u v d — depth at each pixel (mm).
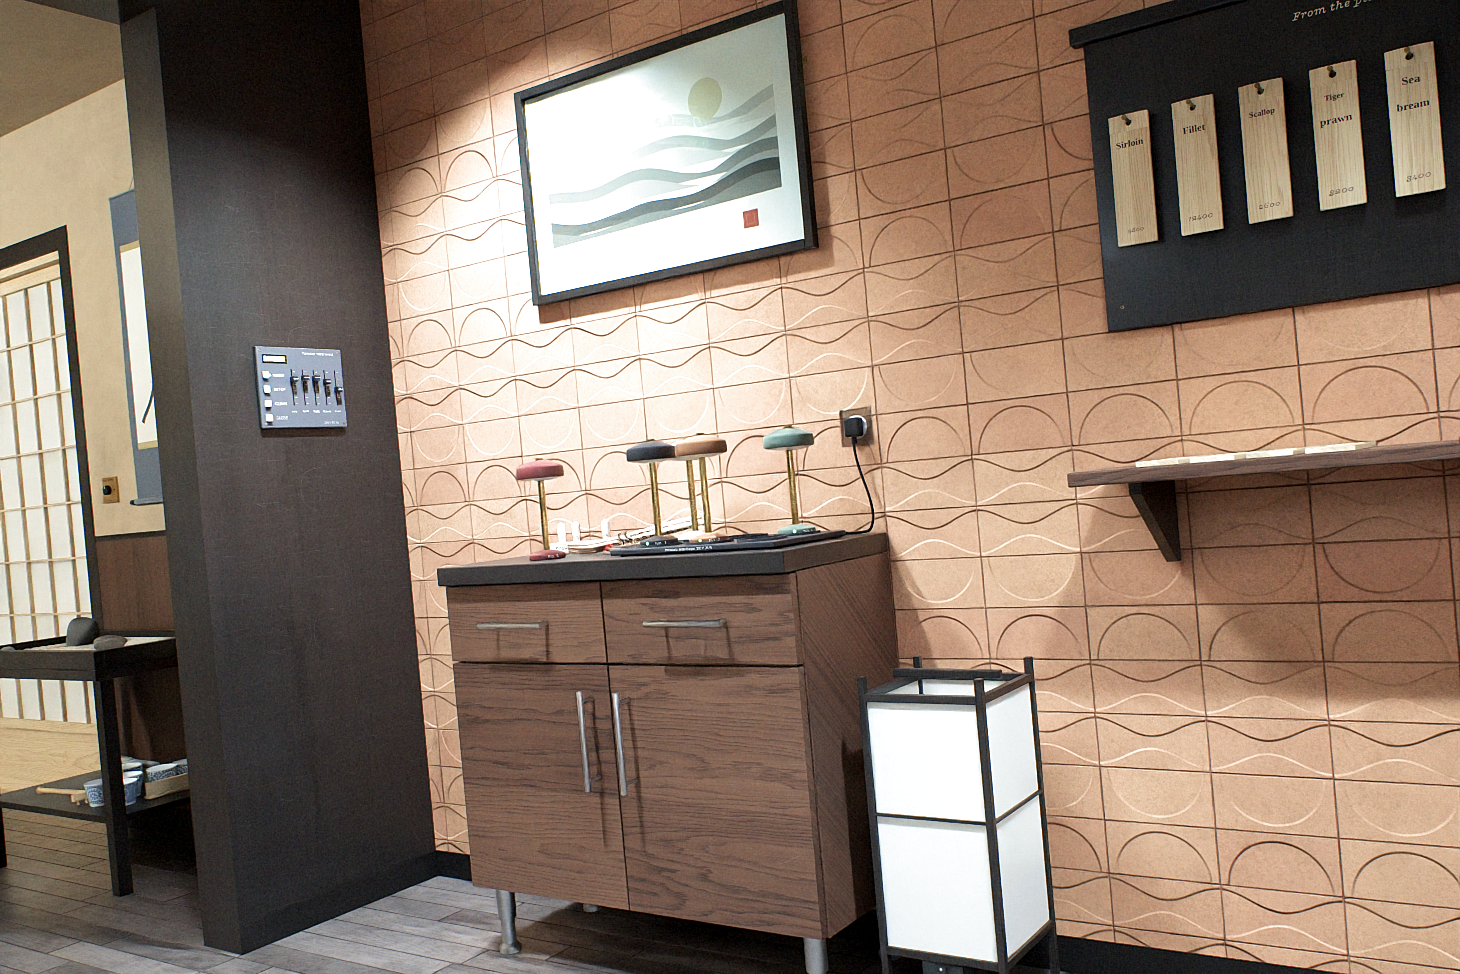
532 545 3124
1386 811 2065
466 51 3158
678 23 2783
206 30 2987
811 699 2275
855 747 2393
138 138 2949
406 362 3347
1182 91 2169
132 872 3693
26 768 4748
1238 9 2110
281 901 2991
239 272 3016
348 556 3221
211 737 2917
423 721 3385
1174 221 2189
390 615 3318
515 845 2678
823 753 2296
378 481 3316
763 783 2305
